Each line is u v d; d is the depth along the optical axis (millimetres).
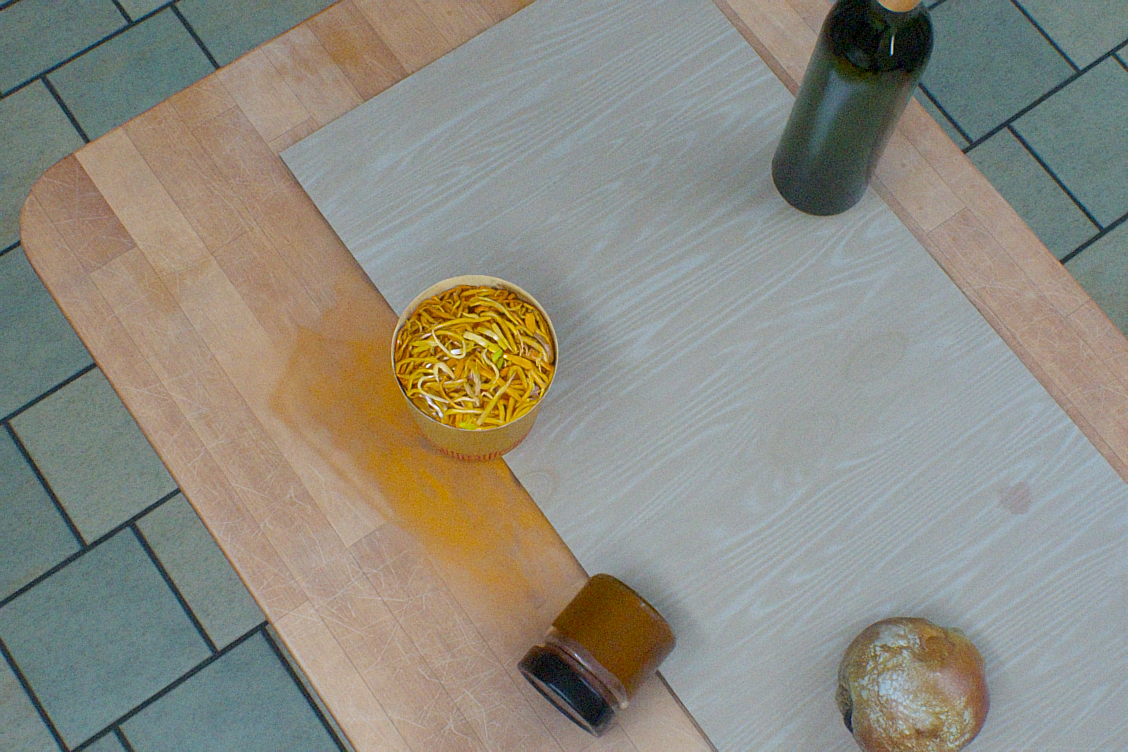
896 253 1196
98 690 1905
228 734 1894
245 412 1131
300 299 1163
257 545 1098
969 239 1207
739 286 1180
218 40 2217
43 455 2000
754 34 1259
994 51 2274
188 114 1210
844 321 1175
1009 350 1174
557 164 1208
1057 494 1137
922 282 1189
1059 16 2300
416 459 1125
